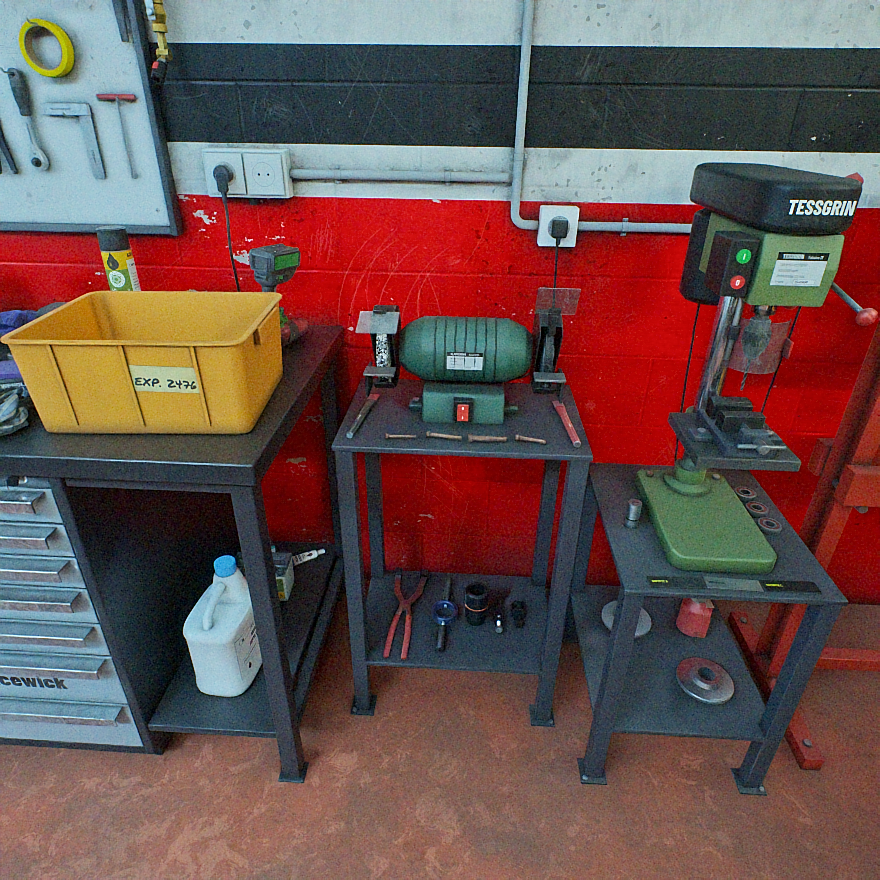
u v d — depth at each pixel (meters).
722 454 1.054
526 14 1.179
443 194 1.370
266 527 1.057
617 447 1.657
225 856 1.217
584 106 1.269
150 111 1.294
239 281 1.496
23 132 1.340
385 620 1.547
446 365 1.182
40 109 1.316
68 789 1.333
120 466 0.938
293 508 1.826
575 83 1.250
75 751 1.412
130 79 1.277
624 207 1.360
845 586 1.842
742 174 0.964
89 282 1.521
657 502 1.276
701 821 1.289
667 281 1.433
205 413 0.977
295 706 1.293
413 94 1.278
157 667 1.345
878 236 1.357
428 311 1.504
